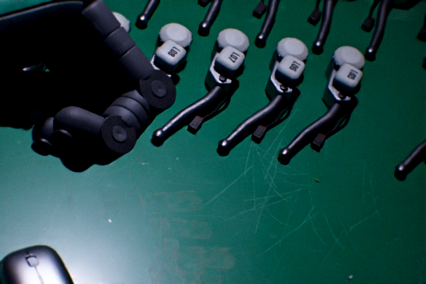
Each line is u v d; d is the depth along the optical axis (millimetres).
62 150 594
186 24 1191
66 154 596
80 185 1053
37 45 580
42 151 593
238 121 1134
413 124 1182
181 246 1039
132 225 1041
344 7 1255
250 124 1120
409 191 1131
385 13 1243
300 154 1128
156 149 1094
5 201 1026
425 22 1263
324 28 1214
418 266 1083
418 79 1219
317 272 1055
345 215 1098
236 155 1110
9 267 971
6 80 589
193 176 1086
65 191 1046
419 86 1213
